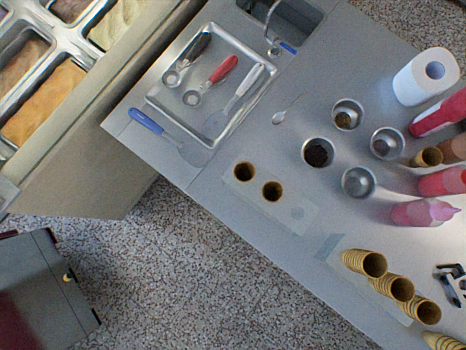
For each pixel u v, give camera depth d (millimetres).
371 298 779
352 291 781
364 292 781
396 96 849
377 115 844
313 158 817
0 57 994
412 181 819
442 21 1859
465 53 1831
